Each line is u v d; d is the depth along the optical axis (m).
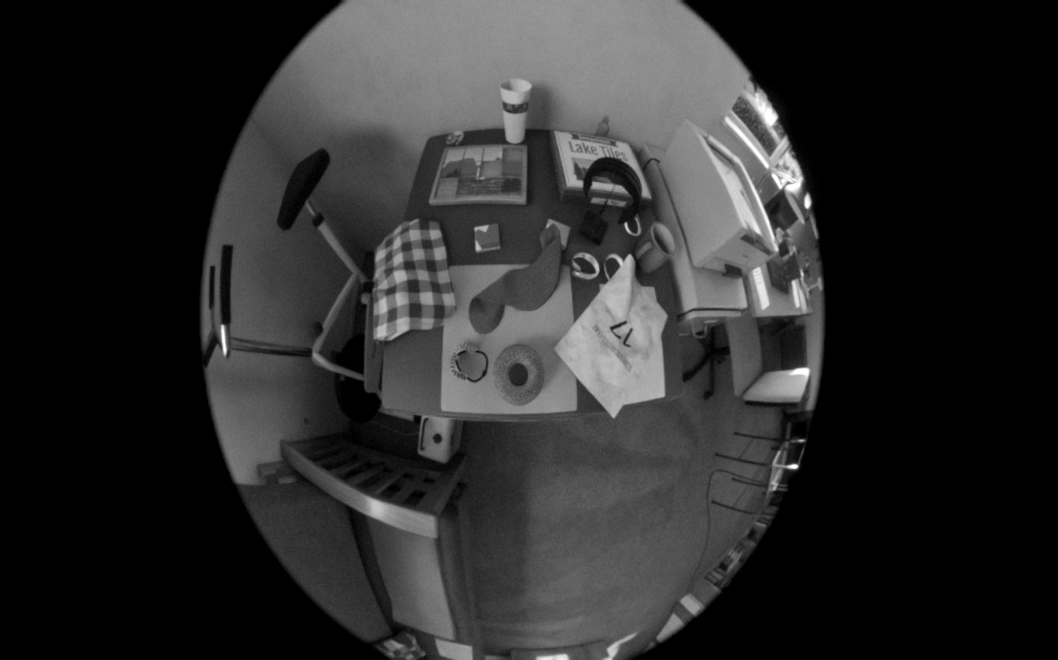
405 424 1.027
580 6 0.209
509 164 0.515
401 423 1.028
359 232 1.066
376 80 0.355
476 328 0.423
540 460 0.994
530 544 0.869
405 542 0.509
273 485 0.240
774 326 1.136
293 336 0.639
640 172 0.481
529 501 0.939
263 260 0.424
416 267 0.413
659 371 0.407
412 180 0.797
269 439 0.375
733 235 0.284
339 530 0.405
